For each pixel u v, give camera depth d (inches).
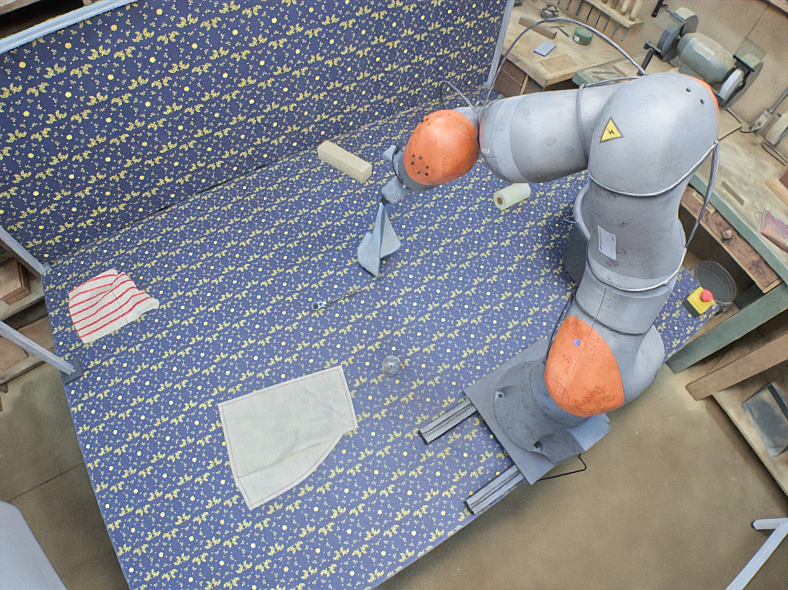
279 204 54.37
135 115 41.26
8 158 36.02
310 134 57.78
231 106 47.42
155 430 39.94
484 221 54.54
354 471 39.30
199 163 51.44
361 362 44.63
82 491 59.89
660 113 15.33
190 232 51.69
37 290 56.59
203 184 54.37
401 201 55.48
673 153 15.58
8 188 38.10
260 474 38.14
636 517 62.05
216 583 33.69
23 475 59.89
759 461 66.33
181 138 47.11
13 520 53.10
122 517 35.66
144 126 42.88
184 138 47.38
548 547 59.91
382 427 41.46
